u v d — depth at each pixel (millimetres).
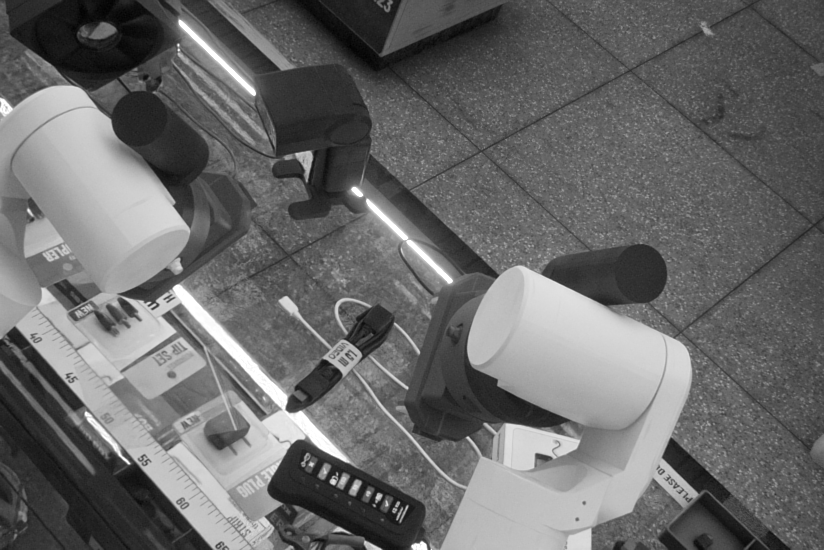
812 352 2880
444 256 1358
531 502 741
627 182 3058
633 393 754
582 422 800
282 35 3014
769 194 3195
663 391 758
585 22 3423
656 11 3561
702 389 2705
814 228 3164
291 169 1361
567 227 2894
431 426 929
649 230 2973
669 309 2827
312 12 3097
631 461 755
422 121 2972
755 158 3272
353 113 1236
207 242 971
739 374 2766
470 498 760
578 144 3092
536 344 733
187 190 875
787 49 3642
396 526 1110
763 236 3085
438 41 3158
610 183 3036
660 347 765
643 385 754
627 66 3355
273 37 3000
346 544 1095
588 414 767
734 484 2567
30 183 795
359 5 2937
